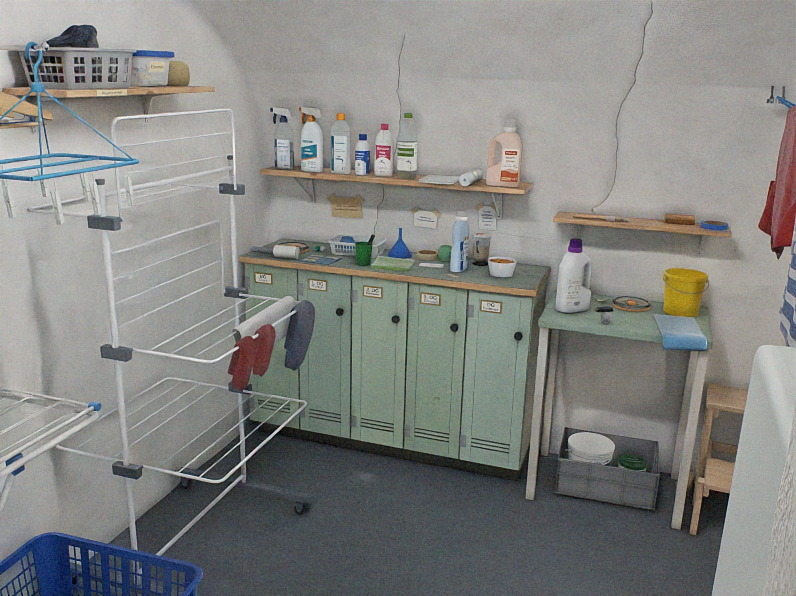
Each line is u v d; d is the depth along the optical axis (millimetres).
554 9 2427
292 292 3249
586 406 3364
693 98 2671
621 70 2644
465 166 3174
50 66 2041
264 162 3470
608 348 3258
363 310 3162
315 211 3513
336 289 3176
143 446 2872
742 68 2508
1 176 1562
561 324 2825
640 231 3058
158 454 2973
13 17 2077
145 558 2277
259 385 3442
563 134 2945
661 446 3307
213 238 3156
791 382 627
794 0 2172
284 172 3237
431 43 2744
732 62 2494
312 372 3329
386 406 3255
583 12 2413
